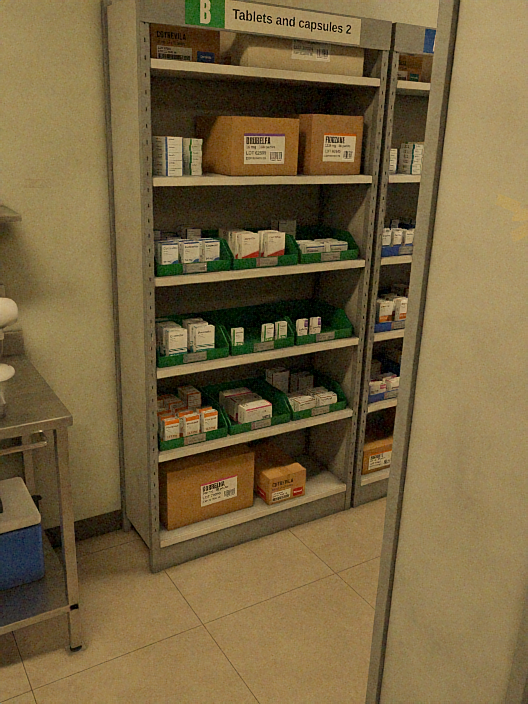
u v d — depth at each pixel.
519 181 0.960
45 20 2.193
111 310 2.609
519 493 1.039
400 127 3.078
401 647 1.350
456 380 1.119
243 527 2.828
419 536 1.255
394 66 2.539
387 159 2.652
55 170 2.347
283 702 2.072
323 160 2.535
